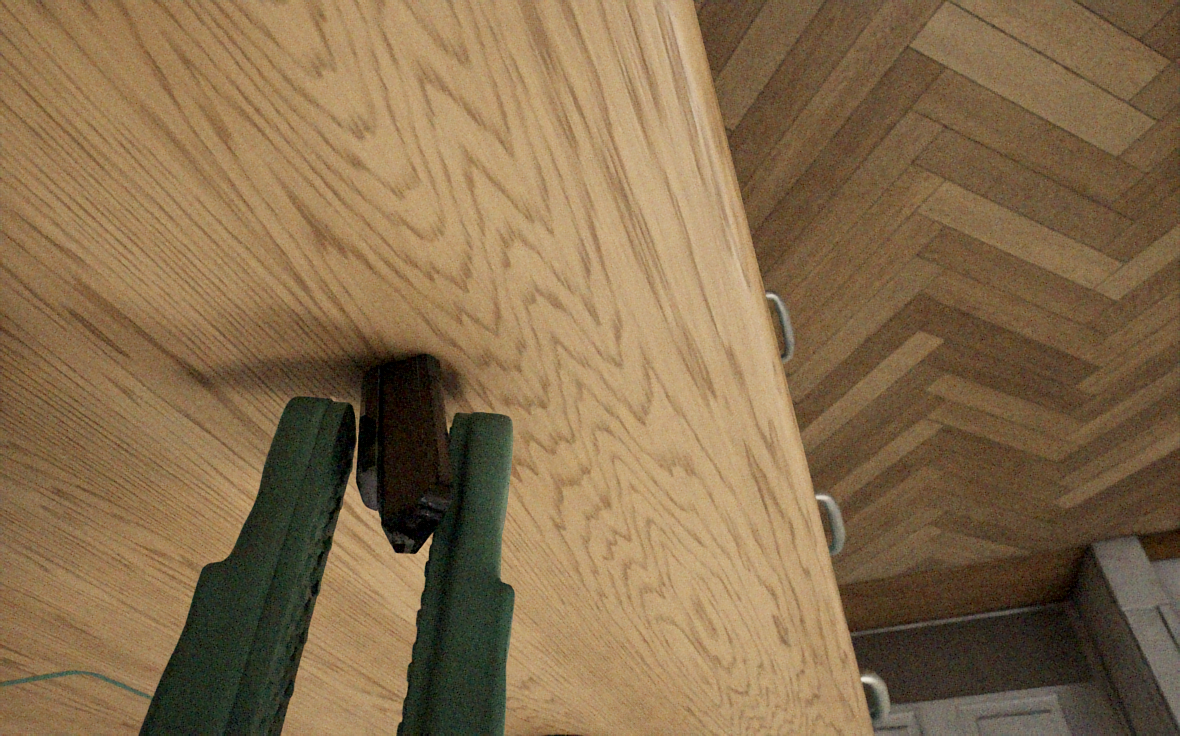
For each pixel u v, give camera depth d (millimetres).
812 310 1437
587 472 188
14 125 114
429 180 123
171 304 143
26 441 174
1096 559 2123
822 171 1206
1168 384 1624
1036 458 1824
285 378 159
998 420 1708
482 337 151
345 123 115
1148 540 2107
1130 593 2034
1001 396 1643
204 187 123
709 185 125
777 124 1143
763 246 1319
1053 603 2436
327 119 115
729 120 1136
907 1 1011
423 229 131
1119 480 1904
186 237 131
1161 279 1395
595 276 139
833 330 1479
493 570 125
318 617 248
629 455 182
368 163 121
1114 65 1084
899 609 2449
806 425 1708
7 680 285
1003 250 1336
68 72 108
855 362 1551
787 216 1271
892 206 1260
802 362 1548
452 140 118
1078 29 1044
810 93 1106
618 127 117
